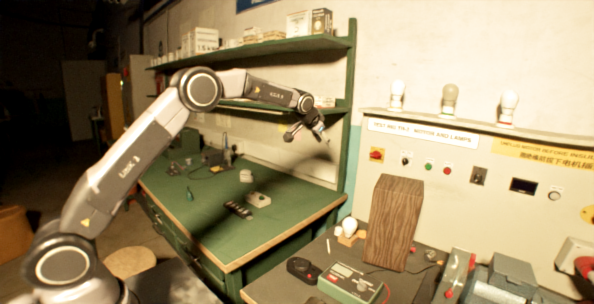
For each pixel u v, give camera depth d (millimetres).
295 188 1289
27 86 6871
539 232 597
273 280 713
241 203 1104
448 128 757
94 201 300
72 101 5243
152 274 683
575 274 528
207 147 2055
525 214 620
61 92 7712
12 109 6613
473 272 536
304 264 721
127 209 2454
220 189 1241
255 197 1105
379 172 969
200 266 925
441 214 821
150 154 358
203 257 873
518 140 608
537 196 591
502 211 669
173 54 1935
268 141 1544
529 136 553
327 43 970
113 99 3454
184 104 380
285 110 1067
